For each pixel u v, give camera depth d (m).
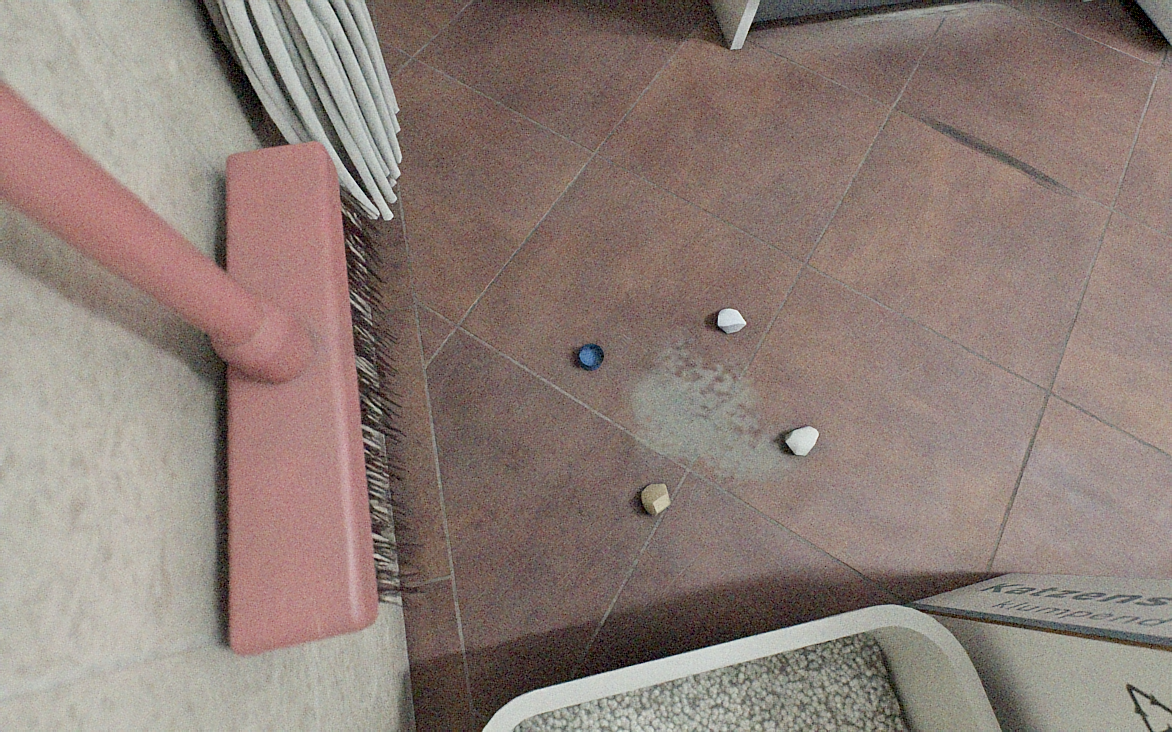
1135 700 0.323
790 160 0.716
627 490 0.561
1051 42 0.806
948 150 0.729
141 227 0.160
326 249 0.288
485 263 0.649
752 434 0.586
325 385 0.261
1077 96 0.770
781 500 0.562
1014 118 0.752
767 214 0.685
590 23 0.793
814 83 0.764
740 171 0.707
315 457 0.249
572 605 0.522
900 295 0.650
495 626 0.514
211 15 0.335
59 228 0.144
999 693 0.426
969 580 0.540
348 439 0.256
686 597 0.527
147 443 0.215
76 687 0.163
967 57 0.790
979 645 0.435
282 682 0.281
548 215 0.676
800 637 0.409
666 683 0.458
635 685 0.395
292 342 0.244
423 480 0.559
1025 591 0.469
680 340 0.622
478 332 0.618
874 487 0.569
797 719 0.453
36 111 0.129
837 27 0.804
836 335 0.629
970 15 0.821
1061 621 0.378
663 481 0.566
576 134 0.721
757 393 0.602
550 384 0.599
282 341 0.236
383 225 0.664
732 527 0.551
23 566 0.154
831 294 0.648
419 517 0.546
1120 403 0.610
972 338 0.633
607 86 0.752
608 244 0.663
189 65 0.311
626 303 0.636
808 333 0.629
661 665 0.400
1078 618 0.376
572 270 0.649
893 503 0.564
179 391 0.242
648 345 0.618
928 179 0.711
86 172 0.141
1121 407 0.608
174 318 0.249
